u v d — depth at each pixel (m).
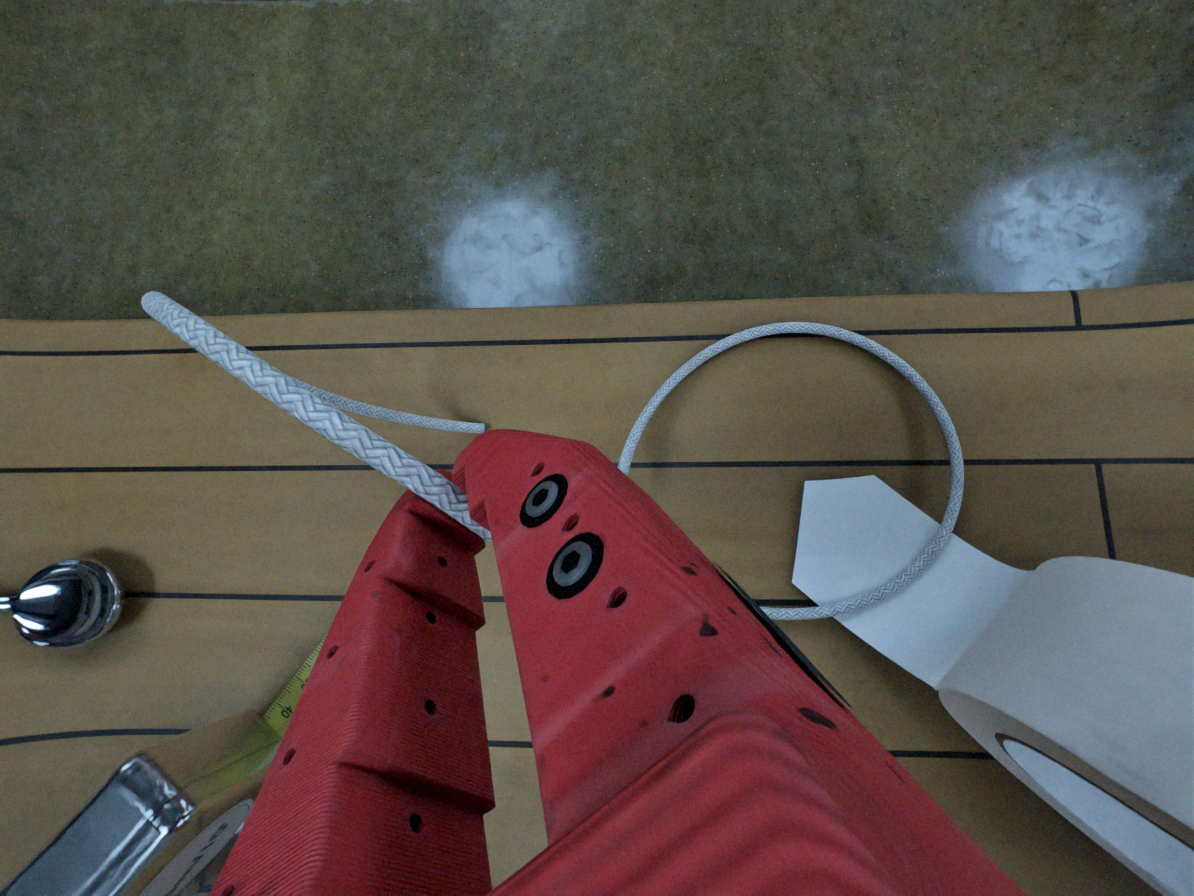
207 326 0.076
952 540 0.187
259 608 0.212
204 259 1.269
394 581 0.069
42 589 0.216
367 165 1.273
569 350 0.219
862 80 1.211
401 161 1.268
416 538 0.075
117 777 0.153
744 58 1.241
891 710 0.190
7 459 0.230
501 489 0.062
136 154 1.327
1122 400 0.200
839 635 0.195
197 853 0.173
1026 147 1.158
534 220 1.220
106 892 0.150
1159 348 0.201
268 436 0.223
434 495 0.075
